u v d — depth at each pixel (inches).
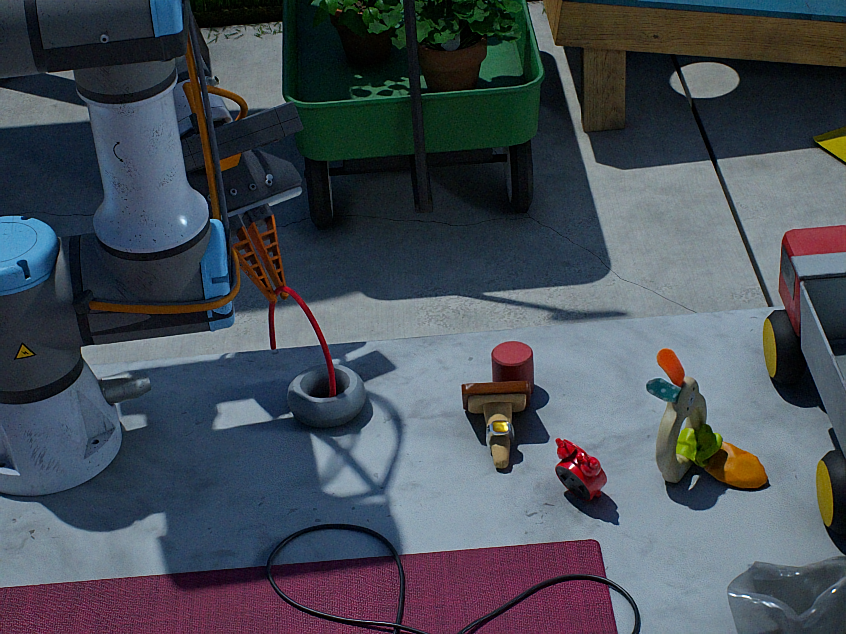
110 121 52.04
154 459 59.32
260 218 61.47
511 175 121.58
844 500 52.93
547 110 137.57
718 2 128.08
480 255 121.54
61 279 55.17
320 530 55.98
